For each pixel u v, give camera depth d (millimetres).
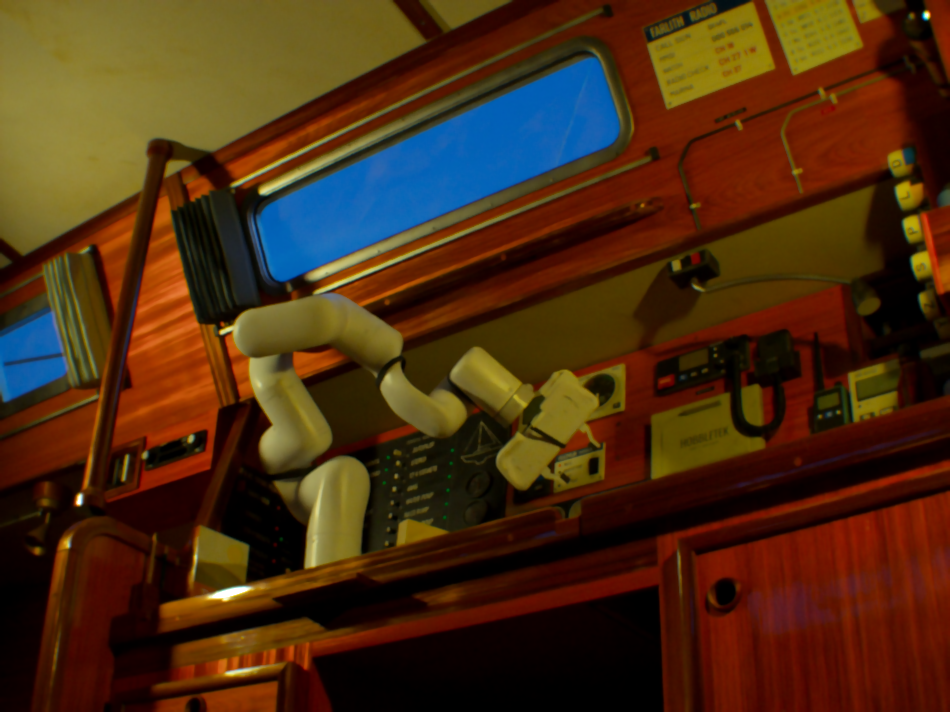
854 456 1412
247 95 2425
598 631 1707
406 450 2568
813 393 2046
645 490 1566
